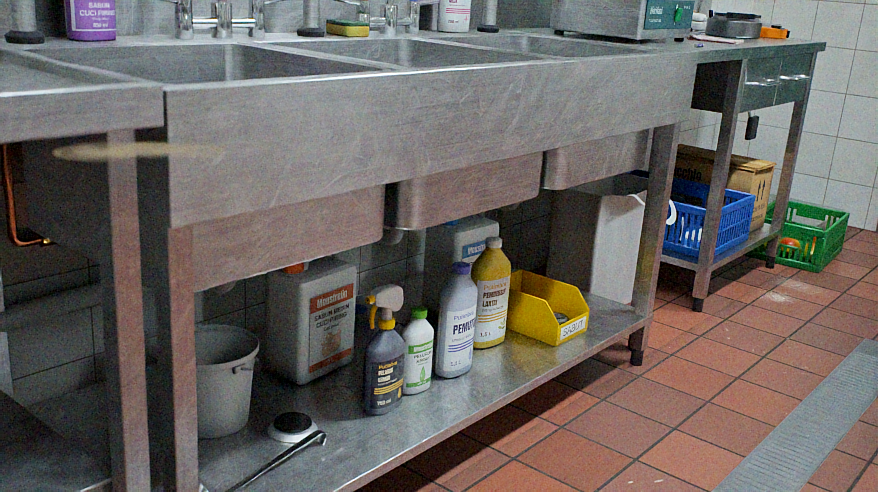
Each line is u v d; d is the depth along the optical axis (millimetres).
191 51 1646
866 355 2626
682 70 2143
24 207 1658
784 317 2886
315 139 1257
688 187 3241
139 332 1131
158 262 1151
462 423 1788
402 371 1796
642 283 2378
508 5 2637
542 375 2006
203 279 1252
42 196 1405
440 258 2256
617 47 2279
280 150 1211
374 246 2470
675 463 1969
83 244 1347
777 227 3320
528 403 2196
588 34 2639
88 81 1106
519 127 1654
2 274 1657
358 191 1456
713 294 3054
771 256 3358
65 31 1613
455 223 2243
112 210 1058
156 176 1113
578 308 2272
